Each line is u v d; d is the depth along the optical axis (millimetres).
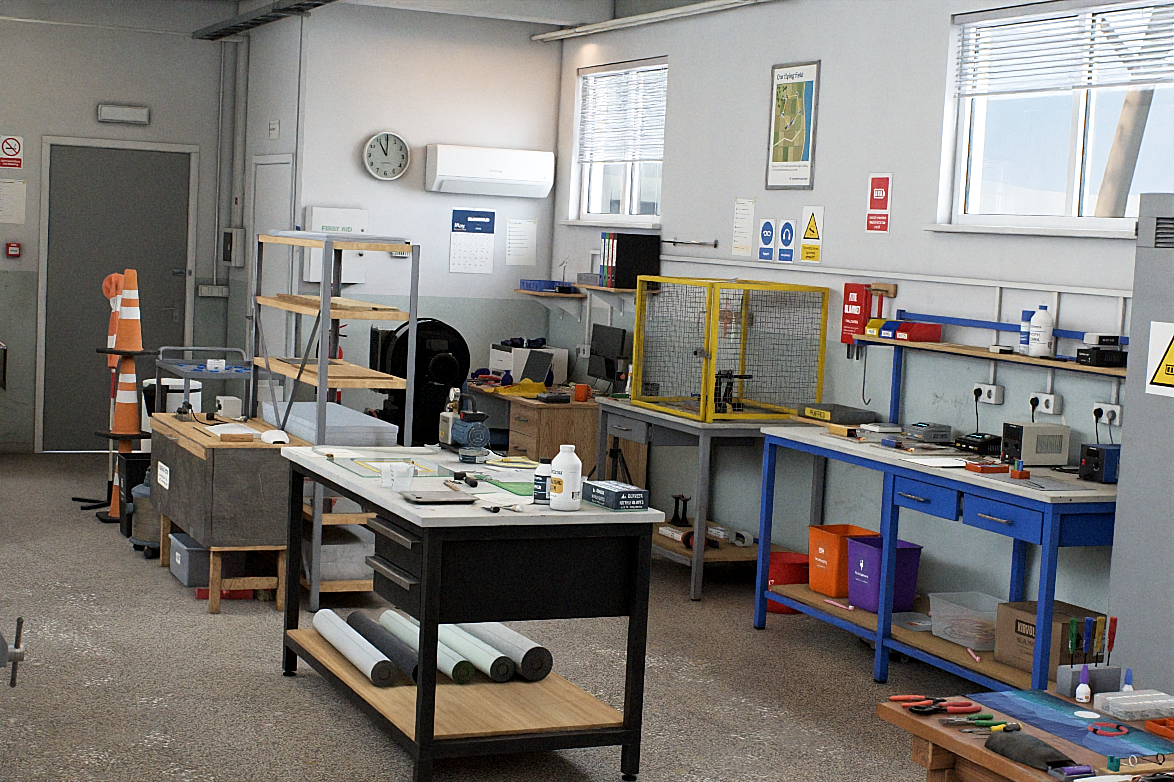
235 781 5547
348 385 7942
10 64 12254
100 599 8009
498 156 11576
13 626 7410
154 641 7286
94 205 12579
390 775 5693
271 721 6228
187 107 12770
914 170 8251
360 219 11299
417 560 5486
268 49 12065
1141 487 6121
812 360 9034
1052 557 6289
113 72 12537
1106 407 6990
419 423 9645
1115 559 6234
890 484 7164
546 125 11904
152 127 12685
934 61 8118
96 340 12679
